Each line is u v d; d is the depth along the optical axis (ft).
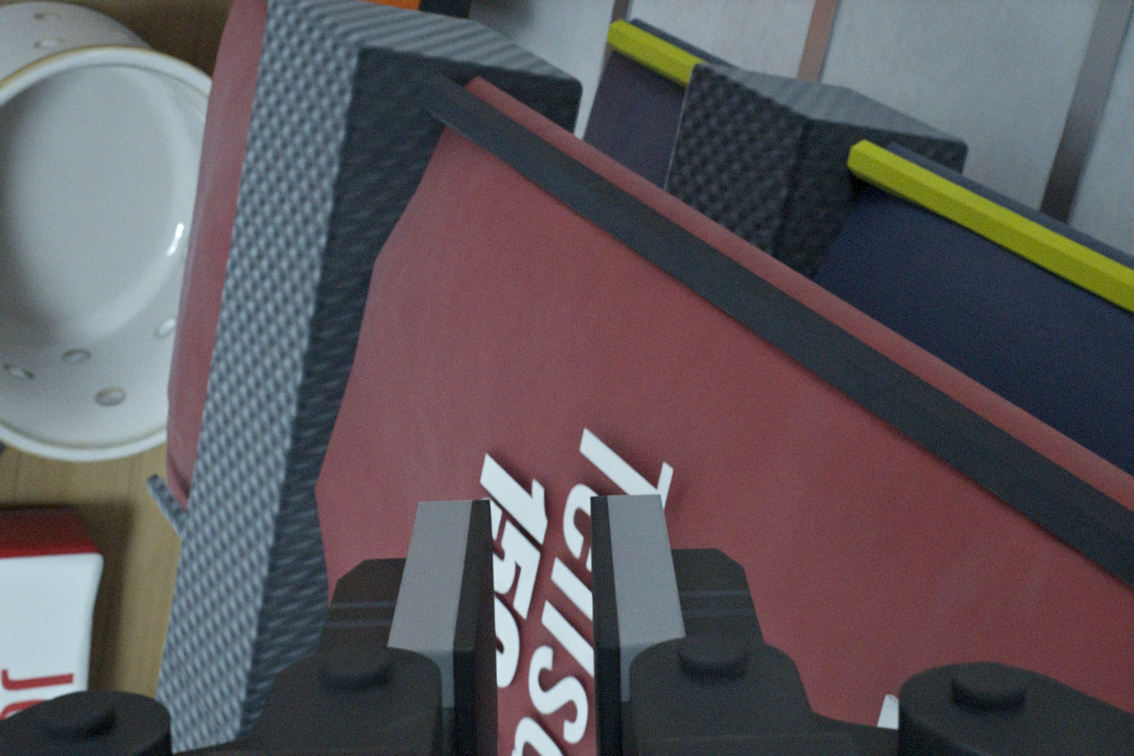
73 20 1.897
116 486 2.200
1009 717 0.387
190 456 1.324
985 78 1.483
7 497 2.134
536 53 2.080
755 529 0.770
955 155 1.310
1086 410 1.053
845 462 0.740
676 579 0.517
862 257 1.234
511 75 1.099
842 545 0.728
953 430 0.697
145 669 2.306
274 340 1.132
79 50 1.745
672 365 0.833
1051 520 0.655
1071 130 1.400
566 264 0.917
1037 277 1.110
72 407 1.929
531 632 0.893
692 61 1.422
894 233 1.212
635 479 0.815
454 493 0.966
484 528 0.520
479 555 0.500
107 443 1.900
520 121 1.018
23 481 2.138
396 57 1.055
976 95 1.491
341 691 0.407
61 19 1.894
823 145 1.243
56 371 2.003
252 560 1.149
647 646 0.439
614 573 0.483
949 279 1.158
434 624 0.454
